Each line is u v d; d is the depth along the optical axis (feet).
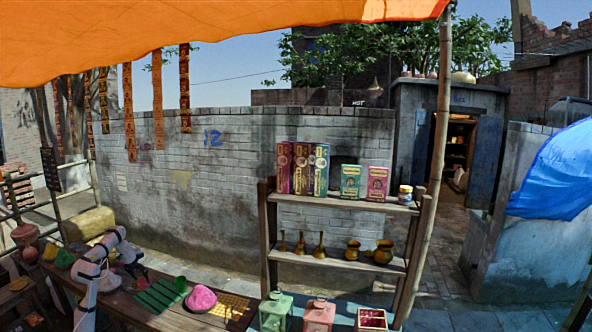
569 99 5.874
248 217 9.247
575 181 4.952
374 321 3.645
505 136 14.302
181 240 10.578
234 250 9.843
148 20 2.320
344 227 8.302
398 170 17.679
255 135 8.399
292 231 8.887
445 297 8.053
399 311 3.614
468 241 9.232
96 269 2.766
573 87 7.359
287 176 3.802
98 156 11.039
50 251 5.588
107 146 10.676
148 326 4.210
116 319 4.918
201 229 10.067
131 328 6.692
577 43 6.224
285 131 8.075
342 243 8.459
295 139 8.035
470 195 16.075
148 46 3.769
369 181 3.477
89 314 2.646
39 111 5.988
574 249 5.874
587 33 5.655
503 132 14.572
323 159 3.591
